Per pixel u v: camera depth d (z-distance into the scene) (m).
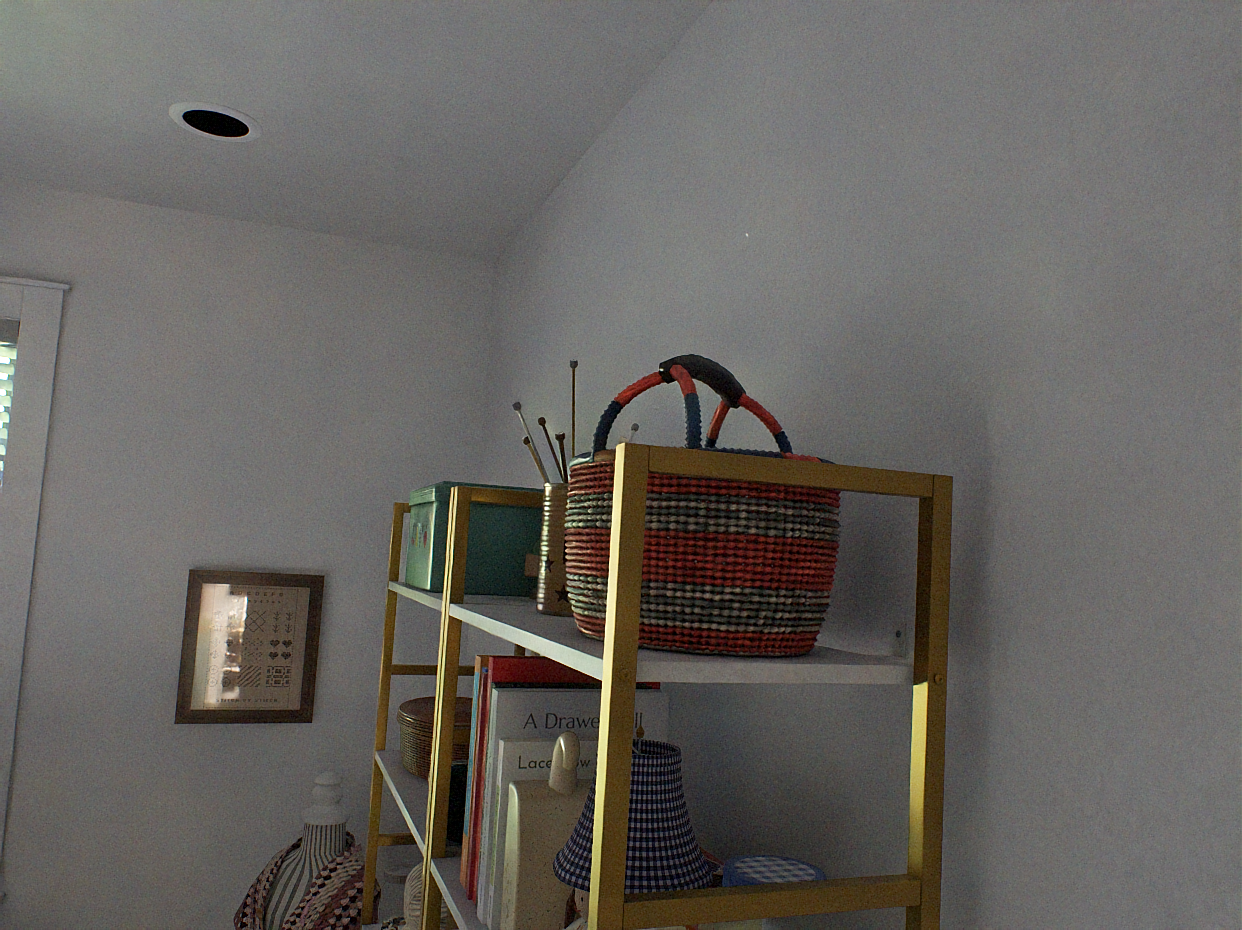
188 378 2.650
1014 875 0.780
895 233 1.010
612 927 0.687
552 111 1.941
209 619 2.617
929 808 0.787
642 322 1.701
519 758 1.079
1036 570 0.786
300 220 2.697
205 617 2.614
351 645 2.759
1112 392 0.730
